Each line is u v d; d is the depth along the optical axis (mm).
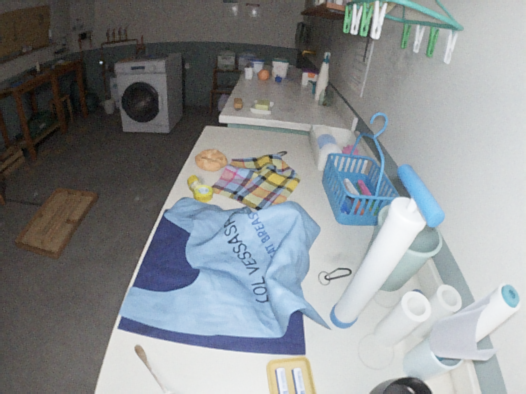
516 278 243
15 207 1532
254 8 2726
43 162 2092
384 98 745
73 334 954
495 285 284
